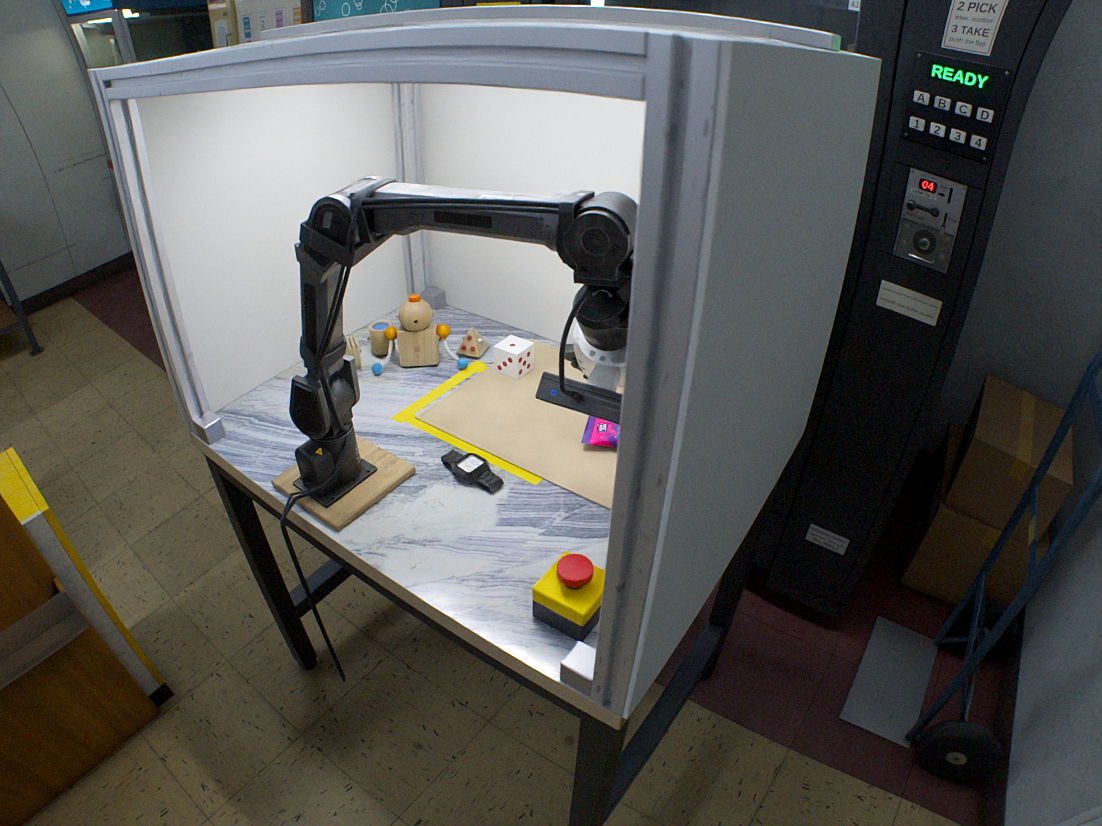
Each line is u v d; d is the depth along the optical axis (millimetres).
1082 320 1437
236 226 938
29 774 994
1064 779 868
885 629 1514
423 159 1187
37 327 2905
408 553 799
